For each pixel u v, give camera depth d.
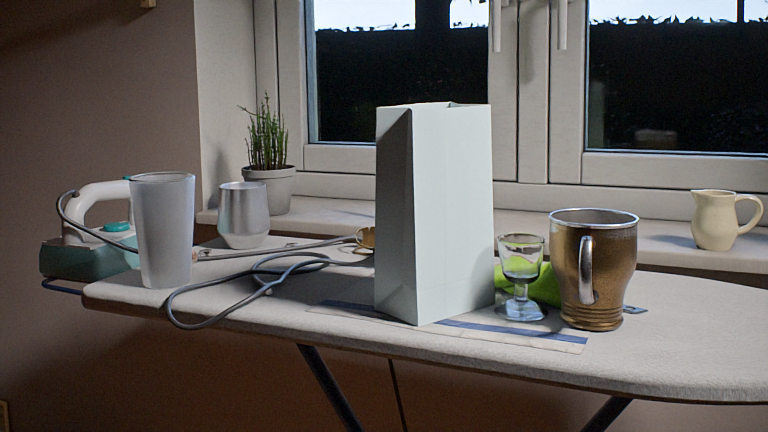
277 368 1.403
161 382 1.535
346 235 1.279
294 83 1.555
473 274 0.874
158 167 1.478
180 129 1.444
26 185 1.648
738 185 1.210
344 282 1.005
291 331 0.858
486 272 0.889
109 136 1.526
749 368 0.696
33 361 1.701
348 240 1.307
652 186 1.269
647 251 1.067
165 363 1.525
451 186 0.841
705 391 0.678
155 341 1.531
